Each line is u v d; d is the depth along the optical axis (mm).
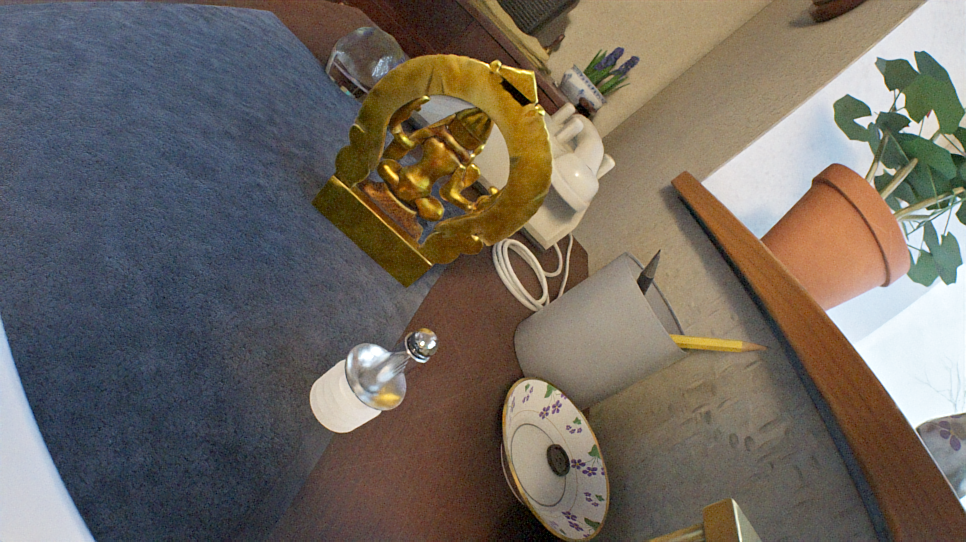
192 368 122
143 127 154
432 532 155
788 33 676
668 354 235
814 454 163
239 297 152
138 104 157
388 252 221
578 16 1244
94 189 123
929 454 98
